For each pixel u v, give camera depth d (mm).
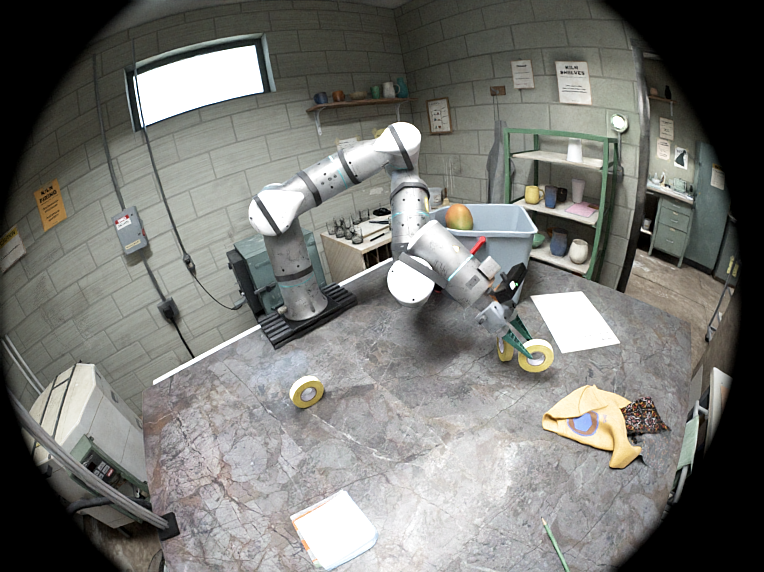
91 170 1016
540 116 1377
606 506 274
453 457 474
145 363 1620
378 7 1602
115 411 887
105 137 986
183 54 1131
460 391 610
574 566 208
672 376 420
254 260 1267
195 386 743
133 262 1395
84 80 711
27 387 869
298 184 661
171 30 921
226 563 306
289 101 1630
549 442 440
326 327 912
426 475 453
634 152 971
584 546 231
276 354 831
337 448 536
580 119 1165
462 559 296
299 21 1369
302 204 684
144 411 656
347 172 665
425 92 2003
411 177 702
